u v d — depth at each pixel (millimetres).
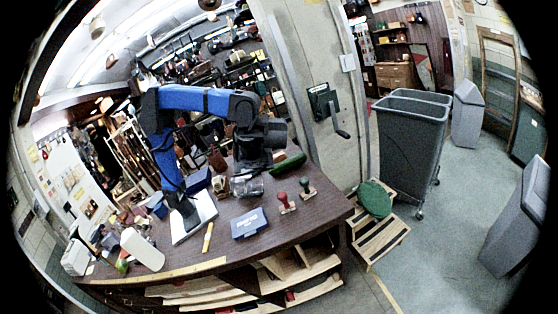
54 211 439
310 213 408
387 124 903
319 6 511
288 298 802
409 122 746
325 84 692
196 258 388
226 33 2903
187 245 440
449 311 308
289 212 436
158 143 364
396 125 842
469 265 434
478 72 884
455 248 612
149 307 500
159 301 506
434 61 1650
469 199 782
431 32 1343
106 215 1480
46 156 534
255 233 412
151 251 369
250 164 446
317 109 734
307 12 519
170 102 310
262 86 1886
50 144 638
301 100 705
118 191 2006
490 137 978
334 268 882
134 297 425
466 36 698
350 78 702
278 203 479
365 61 3075
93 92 1601
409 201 1016
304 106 722
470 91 828
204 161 3555
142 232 529
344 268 648
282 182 554
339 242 500
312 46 602
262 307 821
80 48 606
